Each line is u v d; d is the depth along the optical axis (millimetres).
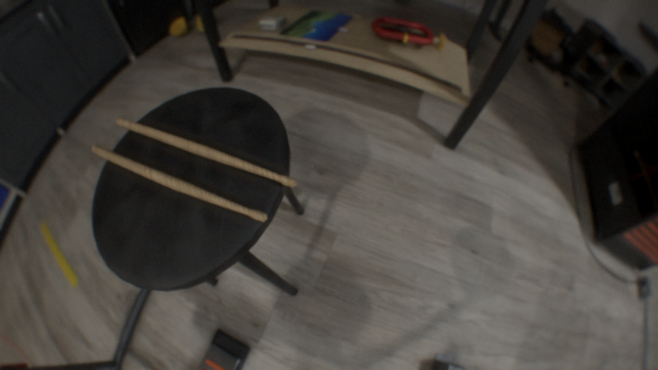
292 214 695
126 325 473
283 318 560
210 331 529
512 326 537
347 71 1036
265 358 509
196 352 497
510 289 592
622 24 726
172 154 255
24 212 619
